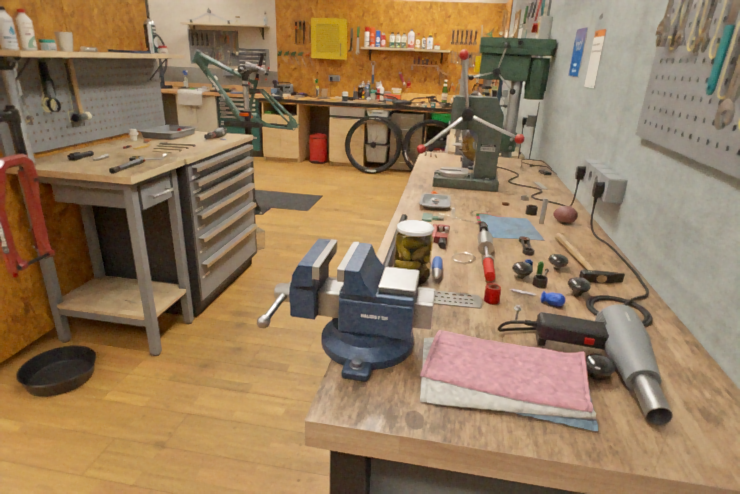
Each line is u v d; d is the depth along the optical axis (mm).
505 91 4817
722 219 886
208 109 6509
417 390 745
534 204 1764
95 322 2521
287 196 4882
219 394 2033
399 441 658
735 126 875
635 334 793
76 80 2255
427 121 5863
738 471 620
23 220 2104
